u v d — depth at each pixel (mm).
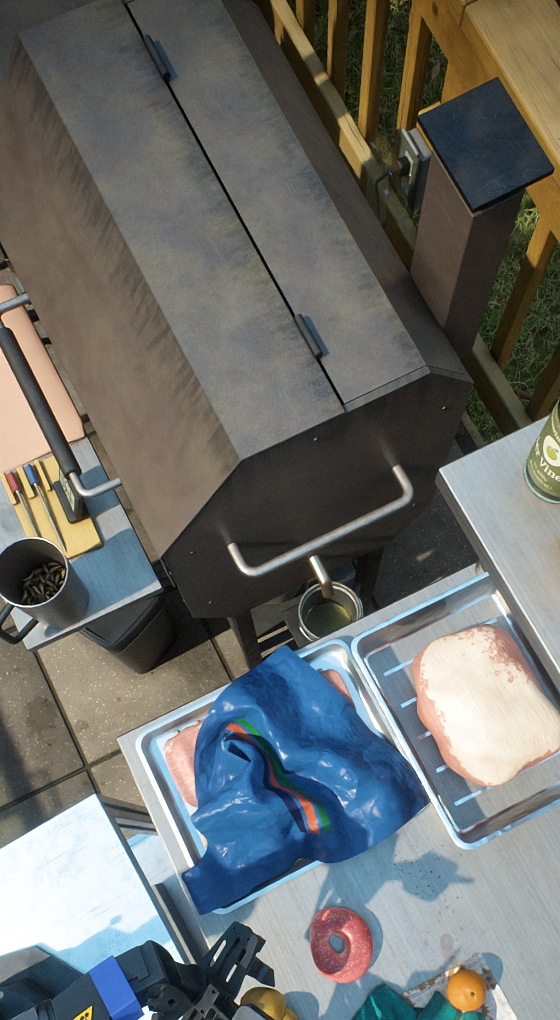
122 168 1059
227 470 988
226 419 981
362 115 2055
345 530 1192
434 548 2183
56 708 2087
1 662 2116
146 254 1032
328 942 1084
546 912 1104
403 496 1204
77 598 1224
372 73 1944
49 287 1166
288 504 1155
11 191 1182
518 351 2720
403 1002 1069
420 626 1193
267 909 1106
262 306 1015
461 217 940
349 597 1554
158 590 1299
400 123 1901
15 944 1182
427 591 1209
